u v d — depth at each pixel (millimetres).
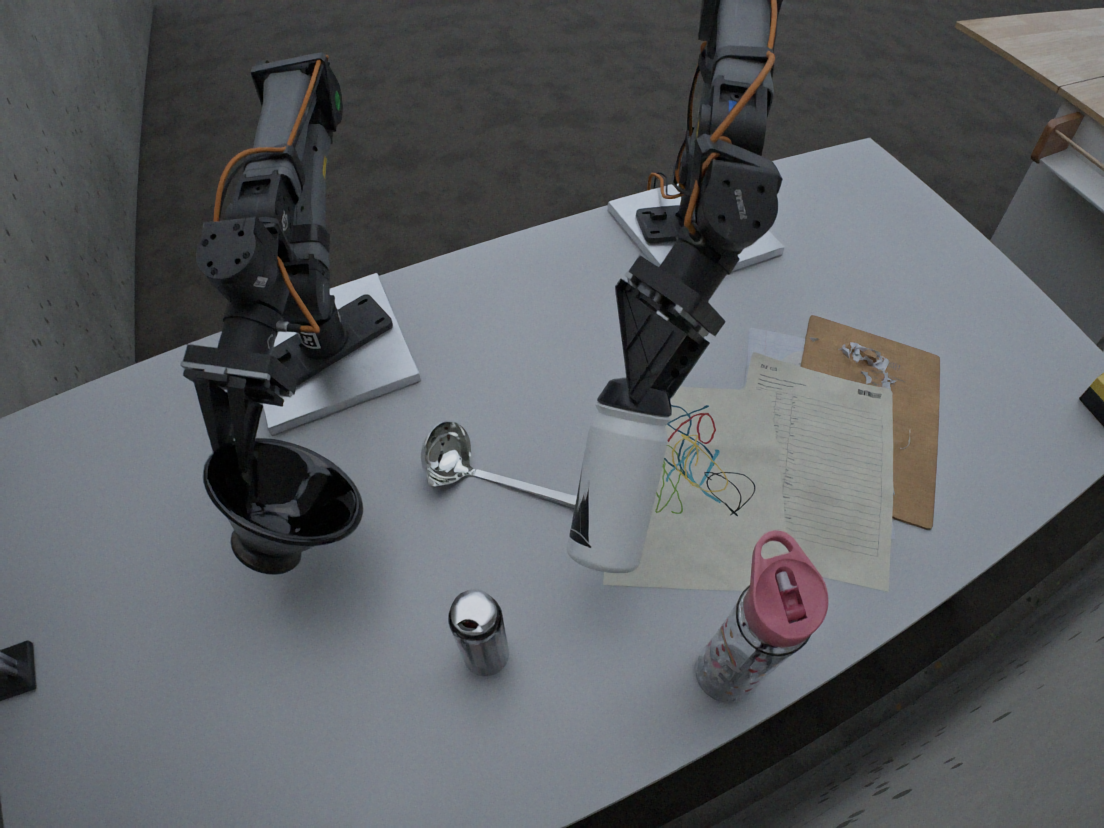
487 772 617
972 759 437
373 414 873
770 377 905
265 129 716
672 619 713
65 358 1387
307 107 718
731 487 807
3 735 600
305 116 714
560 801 601
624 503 603
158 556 746
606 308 985
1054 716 386
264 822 577
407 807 594
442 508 794
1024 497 792
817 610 494
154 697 645
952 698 910
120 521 771
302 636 696
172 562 742
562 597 729
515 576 744
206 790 591
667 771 617
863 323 973
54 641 672
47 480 803
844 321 975
